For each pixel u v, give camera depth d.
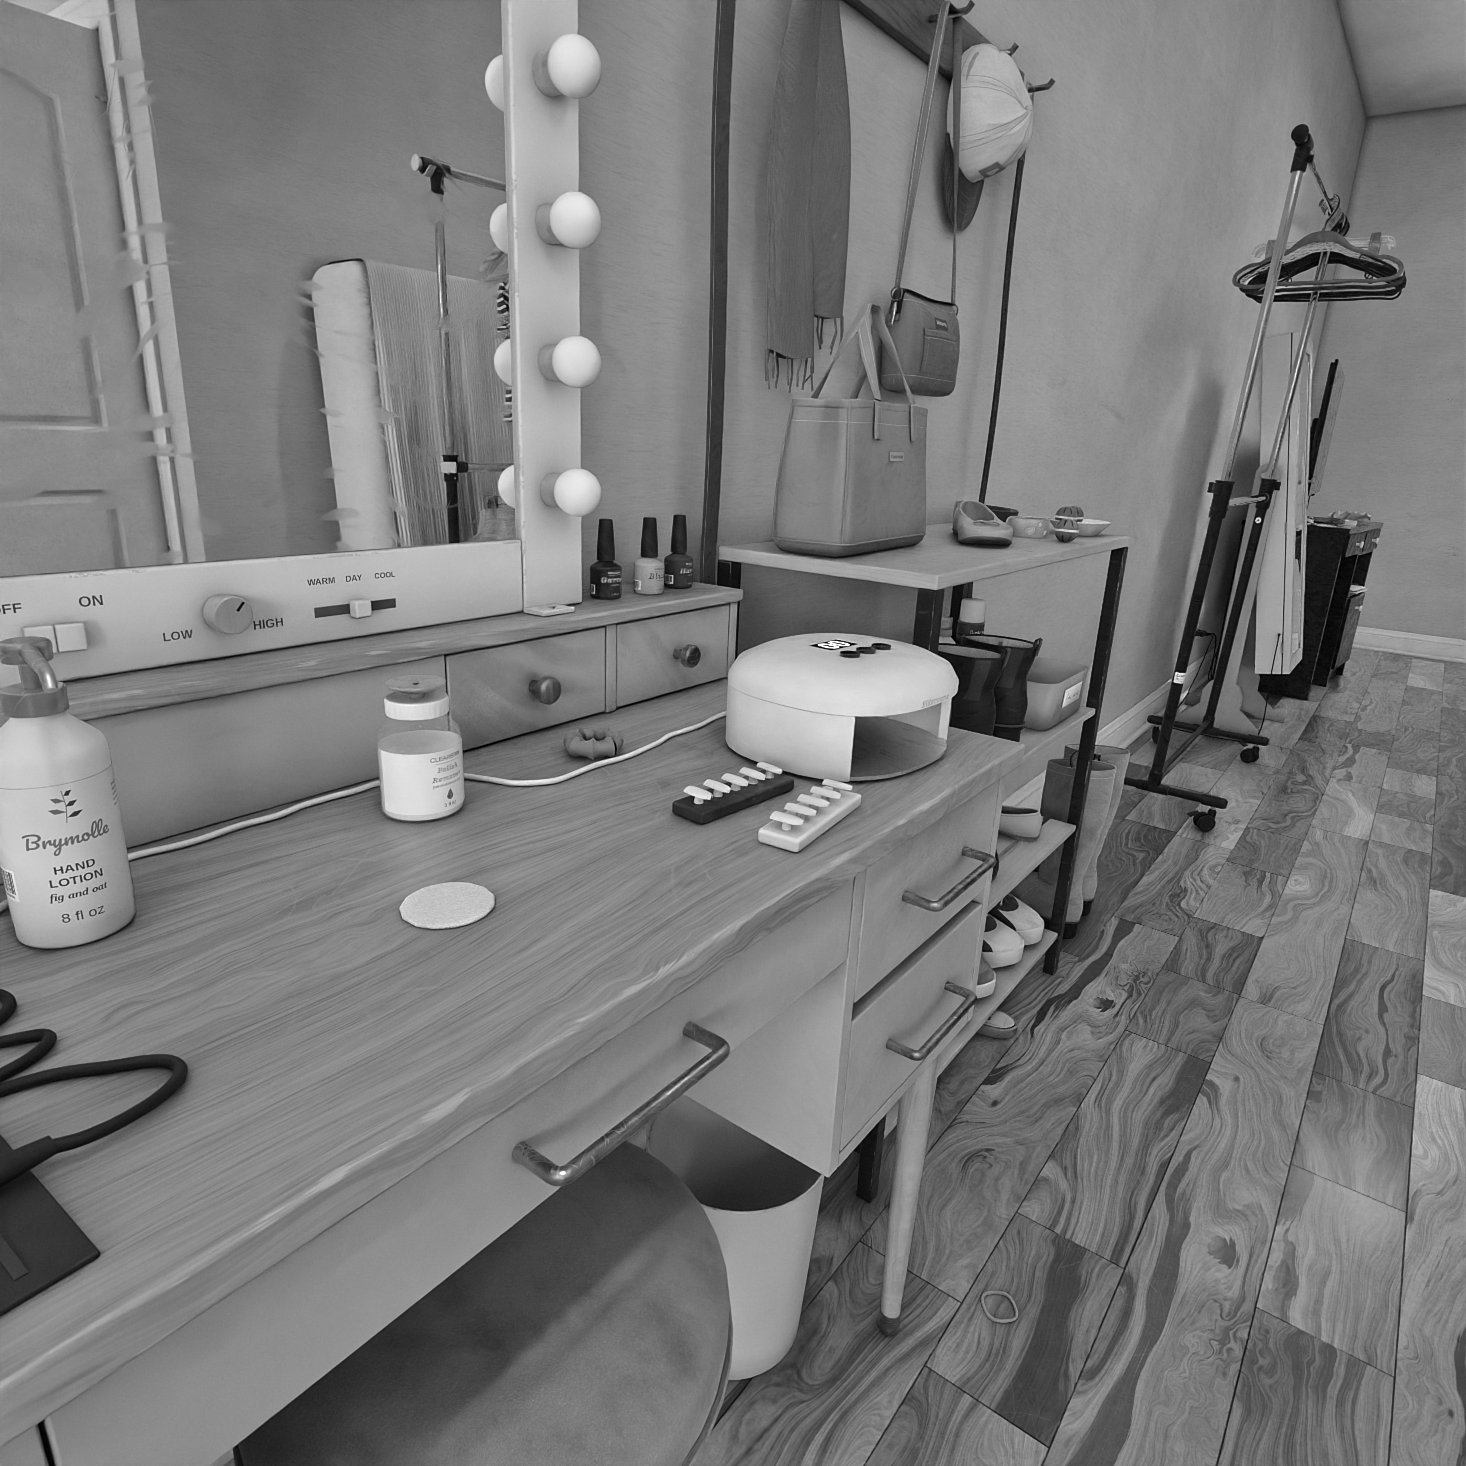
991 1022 1.708
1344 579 4.358
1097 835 1.973
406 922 0.538
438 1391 0.574
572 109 0.815
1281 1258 1.255
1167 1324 1.152
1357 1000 1.870
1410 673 4.880
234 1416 0.355
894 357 1.219
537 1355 0.599
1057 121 1.857
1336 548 4.031
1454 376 4.981
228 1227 0.330
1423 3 3.716
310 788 0.708
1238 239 3.261
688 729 0.905
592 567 0.976
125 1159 0.358
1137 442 2.795
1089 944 2.039
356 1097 0.397
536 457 0.866
